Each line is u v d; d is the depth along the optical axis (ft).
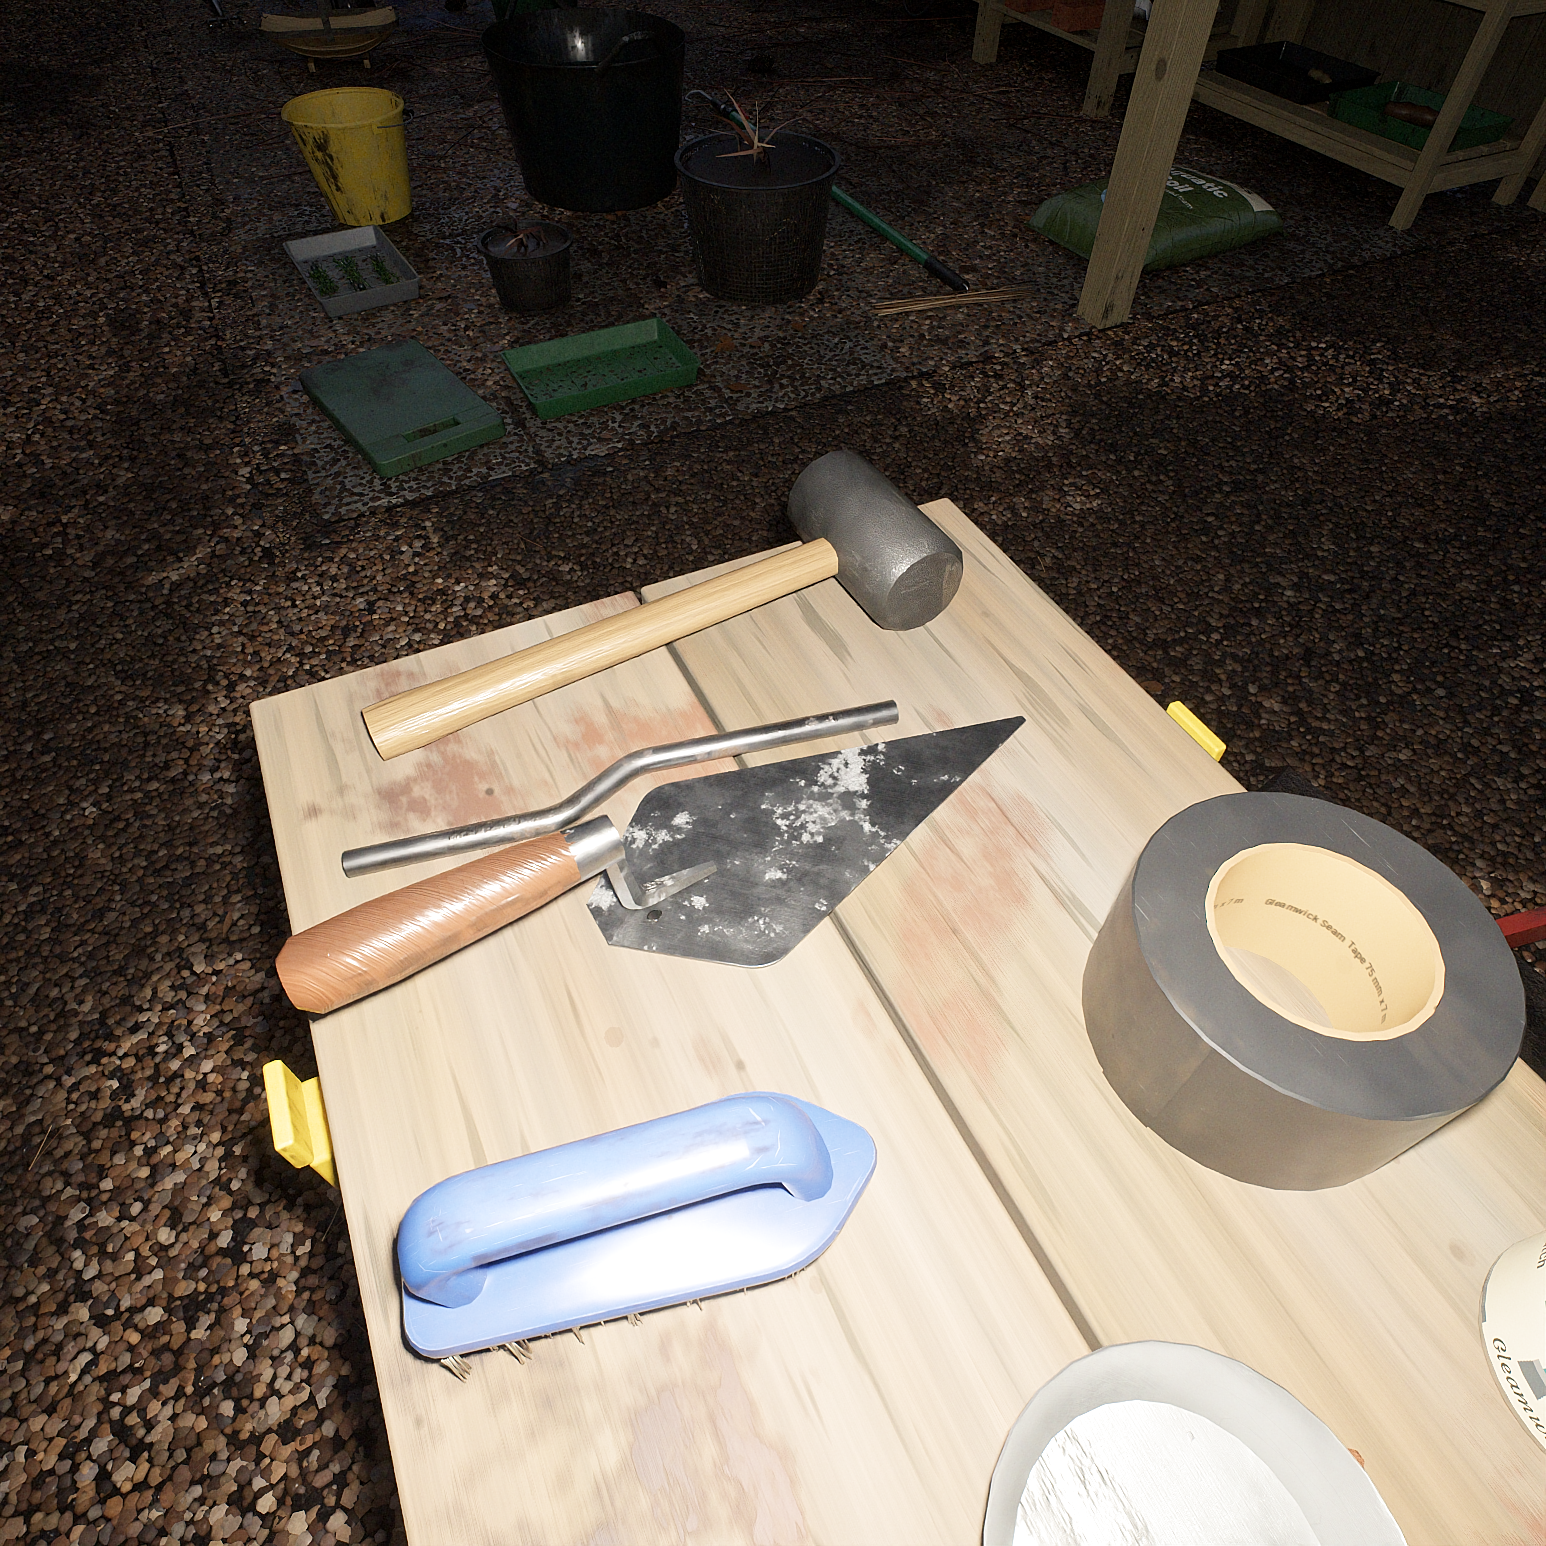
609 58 8.081
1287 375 7.263
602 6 14.003
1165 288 8.210
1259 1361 1.077
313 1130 1.356
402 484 6.256
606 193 8.994
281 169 9.807
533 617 5.446
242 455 6.496
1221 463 6.527
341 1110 1.250
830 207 9.280
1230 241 8.409
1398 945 1.196
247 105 11.070
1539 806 4.632
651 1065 1.292
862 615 1.880
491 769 1.621
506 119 8.944
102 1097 3.665
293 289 8.060
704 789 1.589
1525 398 7.072
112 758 4.754
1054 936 1.424
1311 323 7.810
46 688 5.049
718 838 1.525
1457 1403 1.053
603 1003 1.349
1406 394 7.119
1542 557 5.866
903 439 6.649
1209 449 6.612
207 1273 3.278
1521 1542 0.977
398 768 1.621
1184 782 1.615
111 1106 3.646
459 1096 1.263
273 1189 3.461
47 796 4.594
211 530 5.948
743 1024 1.331
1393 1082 1.031
